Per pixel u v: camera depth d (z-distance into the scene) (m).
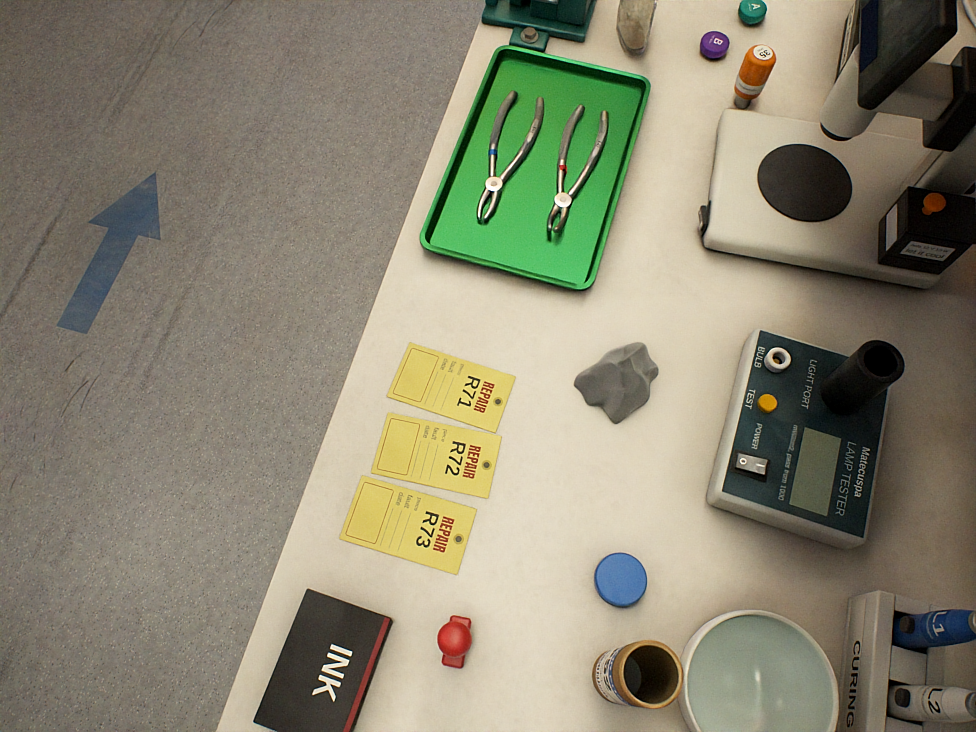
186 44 2.103
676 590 0.660
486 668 0.638
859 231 0.759
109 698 1.460
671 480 0.697
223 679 1.471
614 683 0.520
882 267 0.746
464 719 0.623
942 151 0.691
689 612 0.652
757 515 0.658
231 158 1.949
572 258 0.785
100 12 2.156
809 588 0.658
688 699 0.558
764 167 0.788
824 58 0.888
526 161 0.833
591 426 0.718
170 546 1.571
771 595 0.657
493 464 0.704
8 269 1.833
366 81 2.041
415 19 2.125
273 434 1.662
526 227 0.800
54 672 1.479
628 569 0.648
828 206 0.768
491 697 0.629
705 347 0.748
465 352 0.749
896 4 0.578
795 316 0.759
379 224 1.866
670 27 0.909
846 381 0.636
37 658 1.490
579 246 0.791
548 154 0.836
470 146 0.842
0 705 1.457
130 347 1.747
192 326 1.766
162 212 1.889
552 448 0.710
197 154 1.956
